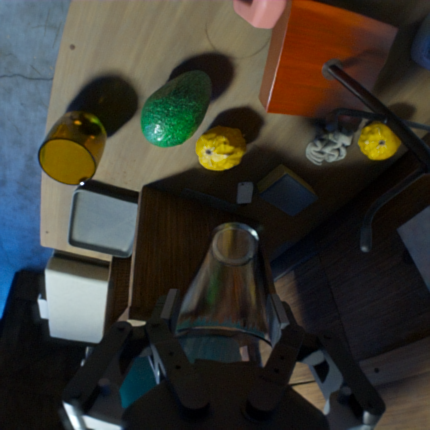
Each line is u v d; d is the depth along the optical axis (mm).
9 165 1258
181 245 403
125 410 82
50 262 585
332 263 543
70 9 216
